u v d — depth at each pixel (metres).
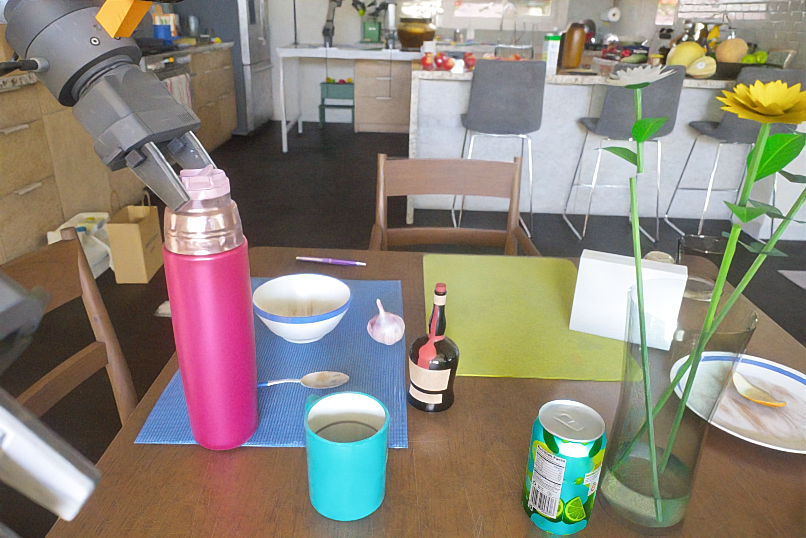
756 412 0.732
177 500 0.582
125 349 2.212
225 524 0.557
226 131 5.476
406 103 6.186
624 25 5.957
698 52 3.371
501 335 0.898
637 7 5.630
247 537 0.544
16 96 2.531
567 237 3.488
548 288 1.059
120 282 2.733
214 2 5.390
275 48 6.567
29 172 2.637
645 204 3.870
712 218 3.899
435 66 3.575
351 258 1.166
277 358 0.822
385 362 0.821
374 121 6.268
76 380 0.991
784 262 3.223
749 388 0.772
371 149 5.564
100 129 0.512
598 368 0.821
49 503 0.197
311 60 6.611
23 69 0.478
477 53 5.972
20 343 0.231
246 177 4.511
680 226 3.738
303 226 3.528
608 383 0.792
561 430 0.530
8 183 2.500
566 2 6.306
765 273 3.072
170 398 0.731
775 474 0.641
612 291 0.871
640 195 3.846
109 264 2.830
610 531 0.563
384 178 1.576
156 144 0.565
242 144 5.598
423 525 0.563
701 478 0.632
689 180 3.799
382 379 0.782
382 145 5.746
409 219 3.618
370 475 0.549
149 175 0.523
